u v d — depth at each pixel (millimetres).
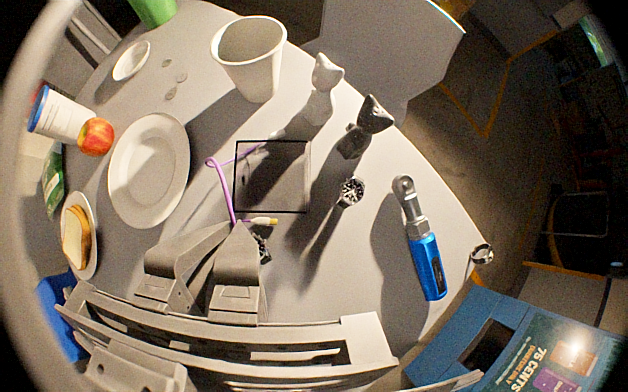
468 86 1194
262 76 193
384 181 284
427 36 332
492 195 1180
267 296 258
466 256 303
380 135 285
